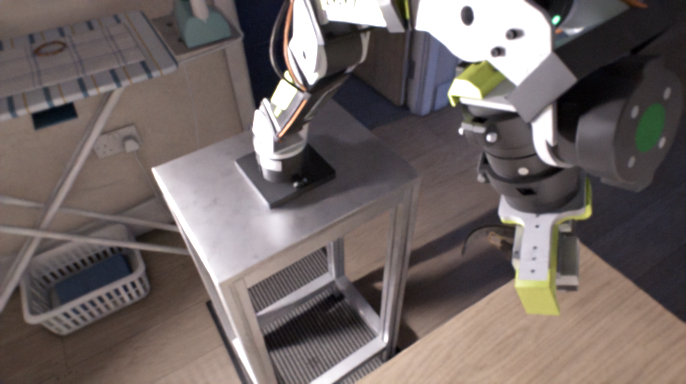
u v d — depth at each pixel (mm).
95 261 1668
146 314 1545
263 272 722
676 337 625
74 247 1589
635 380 585
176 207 780
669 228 1769
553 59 224
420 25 307
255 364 894
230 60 1530
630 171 238
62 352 1457
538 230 320
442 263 1670
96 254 1729
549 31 222
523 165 302
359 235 1770
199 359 1430
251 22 3097
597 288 680
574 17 276
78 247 1598
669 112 241
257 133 767
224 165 854
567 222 326
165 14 1343
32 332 1508
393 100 2370
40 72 1026
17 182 1416
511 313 653
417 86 2203
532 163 300
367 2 340
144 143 1568
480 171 343
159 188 1720
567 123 244
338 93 2476
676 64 2613
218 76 1562
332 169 819
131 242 1460
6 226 1196
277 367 1401
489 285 1601
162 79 1461
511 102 258
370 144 890
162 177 834
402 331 1483
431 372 595
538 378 588
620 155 228
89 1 1219
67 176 1248
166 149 1630
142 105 1479
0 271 1559
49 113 1016
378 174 829
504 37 246
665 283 1596
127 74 1023
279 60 2739
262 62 2725
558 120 249
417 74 2162
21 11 1155
